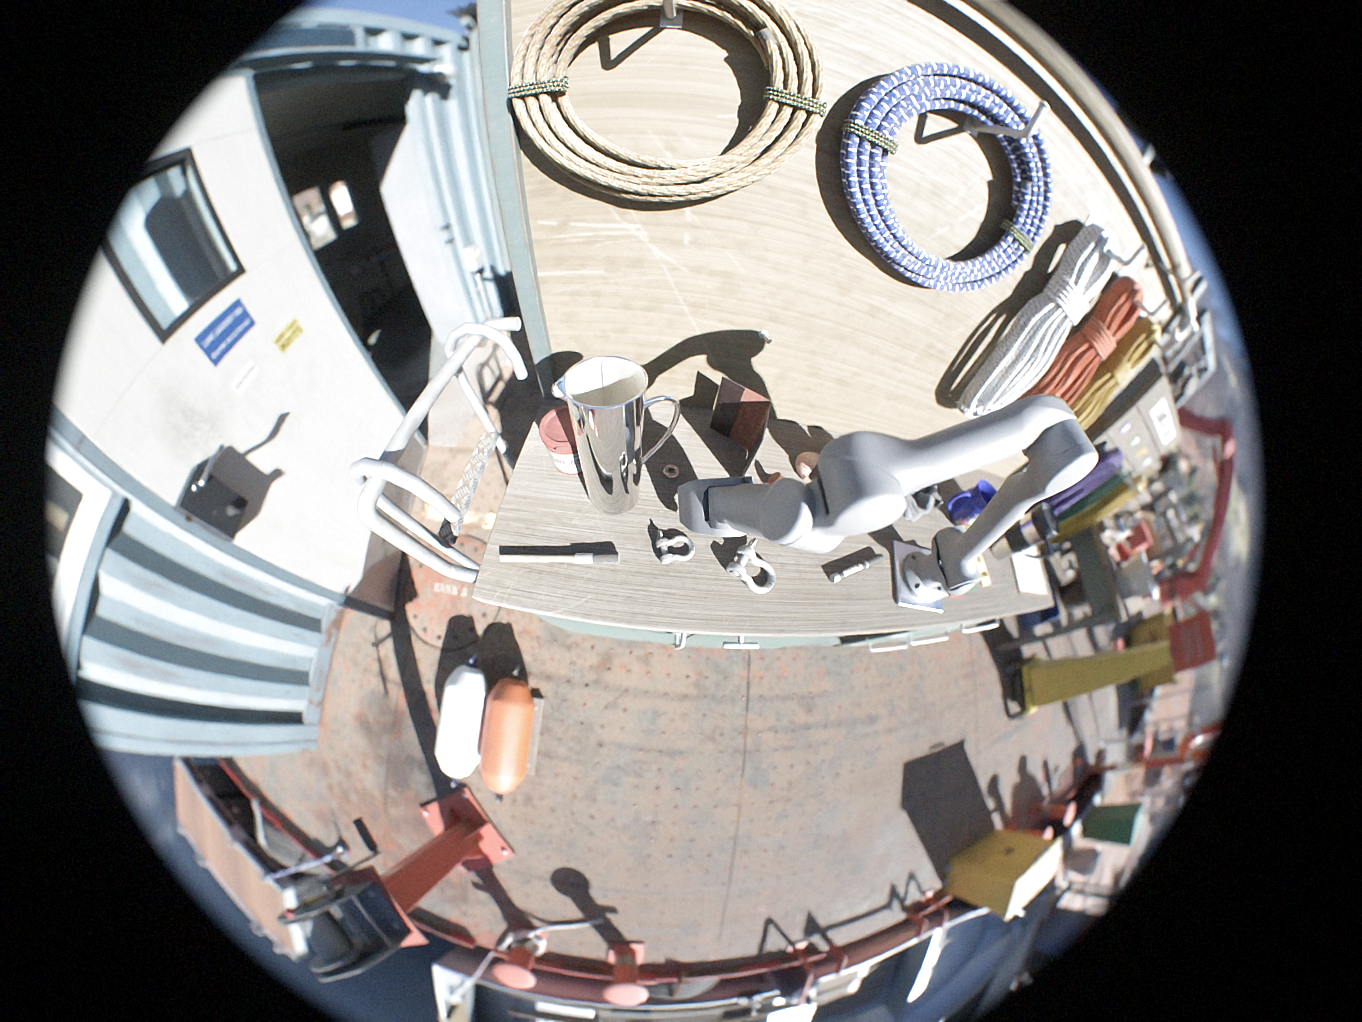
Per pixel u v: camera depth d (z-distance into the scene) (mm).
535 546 488
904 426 615
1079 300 149
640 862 685
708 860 693
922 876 477
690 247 374
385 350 2145
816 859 657
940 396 511
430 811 671
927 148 149
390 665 969
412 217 1155
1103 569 503
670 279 425
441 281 1623
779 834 742
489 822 702
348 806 565
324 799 533
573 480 557
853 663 1117
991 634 1142
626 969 314
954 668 1065
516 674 953
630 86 169
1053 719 750
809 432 665
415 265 1470
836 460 223
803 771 885
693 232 353
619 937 466
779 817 785
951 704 967
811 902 531
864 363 499
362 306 2136
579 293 455
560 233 359
